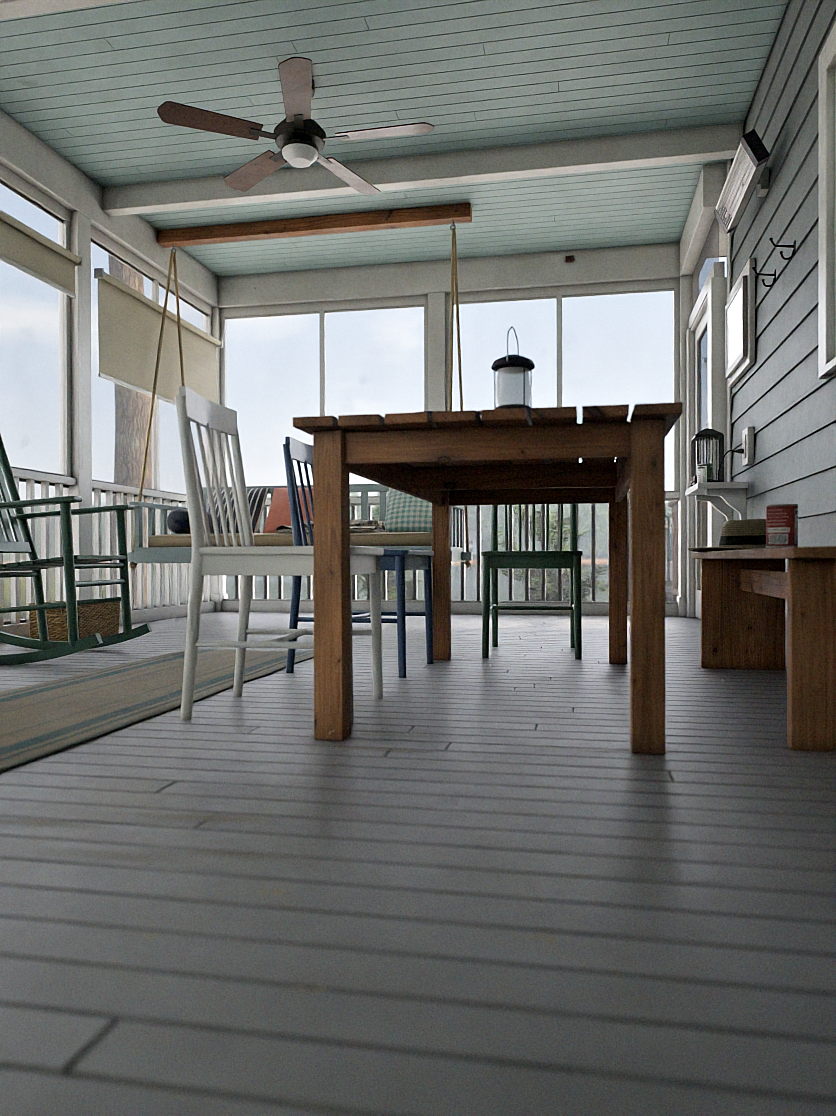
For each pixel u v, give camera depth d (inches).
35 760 67.15
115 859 44.91
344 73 149.81
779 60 136.87
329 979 32.02
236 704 92.85
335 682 74.03
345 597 74.95
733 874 42.54
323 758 67.56
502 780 60.71
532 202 204.25
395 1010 29.81
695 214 197.95
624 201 203.82
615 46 142.12
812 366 118.26
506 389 78.75
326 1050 27.39
